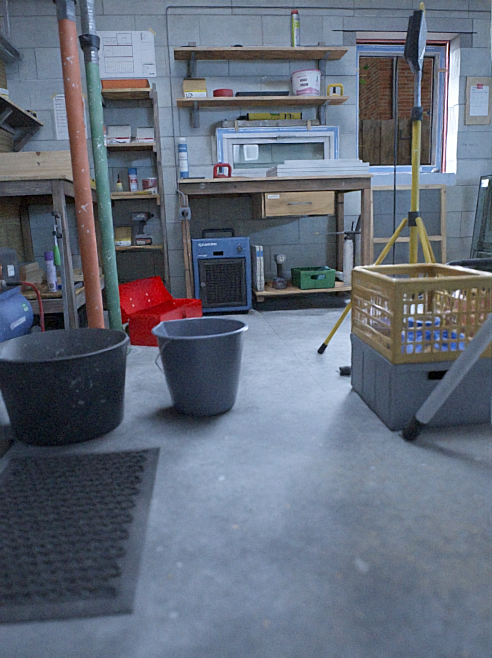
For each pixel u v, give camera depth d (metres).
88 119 3.407
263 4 3.386
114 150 3.426
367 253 3.200
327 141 3.559
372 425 1.450
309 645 0.706
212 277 3.216
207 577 0.853
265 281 3.597
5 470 1.251
